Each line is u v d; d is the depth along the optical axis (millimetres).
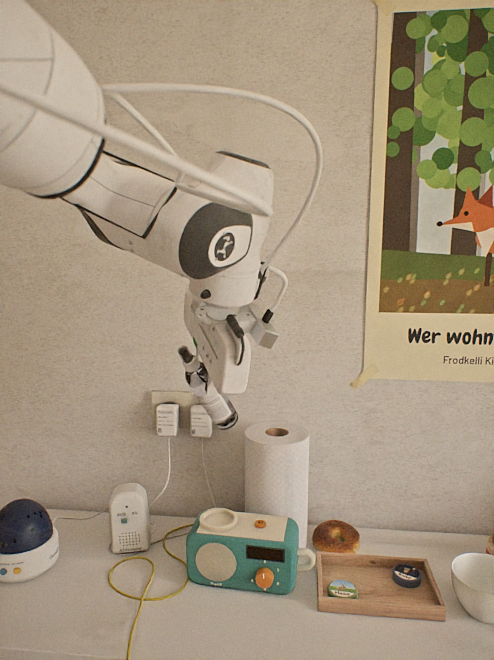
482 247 953
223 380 626
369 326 1006
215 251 532
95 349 1082
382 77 925
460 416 1020
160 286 1042
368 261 984
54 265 1060
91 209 544
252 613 819
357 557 928
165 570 927
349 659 729
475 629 785
